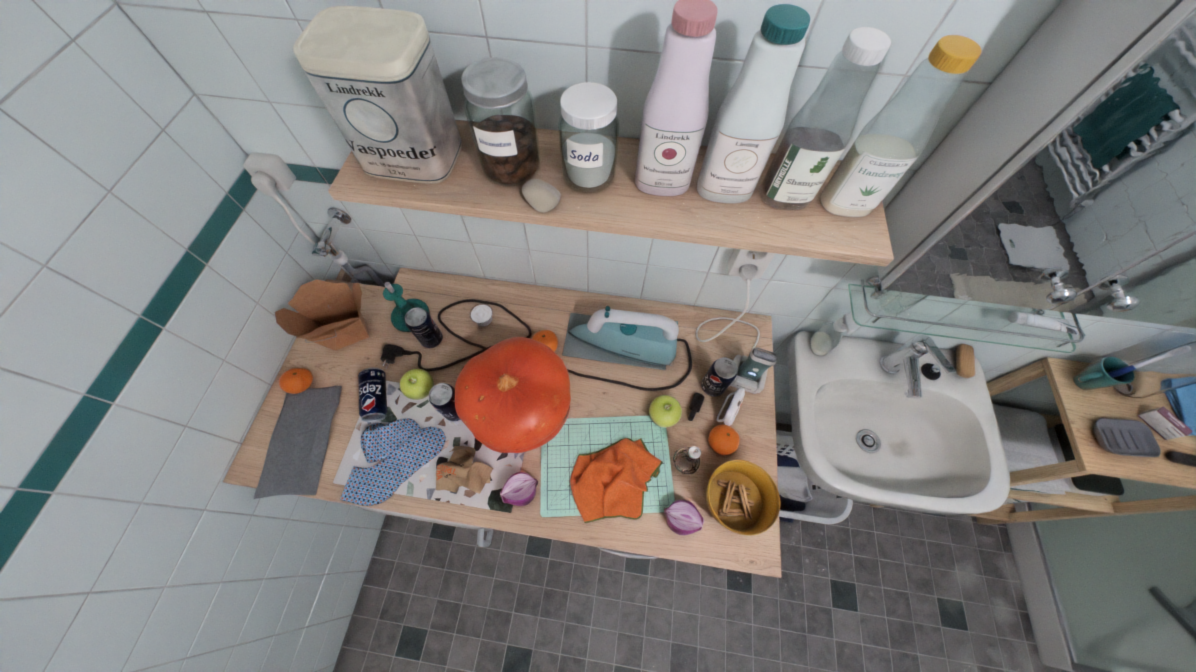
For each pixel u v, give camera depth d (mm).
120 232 725
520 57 657
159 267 793
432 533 1754
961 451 1133
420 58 569
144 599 849
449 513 951
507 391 864
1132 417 1071
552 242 1044
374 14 576
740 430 1034
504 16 608
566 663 1563
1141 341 1037
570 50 636
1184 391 1078
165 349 823
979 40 548
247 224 960
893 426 1229
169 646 914
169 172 787
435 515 949
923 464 1178
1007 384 1249
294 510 1237
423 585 1672
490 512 952
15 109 586
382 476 979
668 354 1056
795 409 1130
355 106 585
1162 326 977
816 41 577
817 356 1175
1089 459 1025
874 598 1654
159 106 757
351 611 1618
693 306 1188
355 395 1072
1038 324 918
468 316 1173
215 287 906
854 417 1240
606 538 929
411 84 562
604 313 1014
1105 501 1322
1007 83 559
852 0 531
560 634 1602
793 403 1147
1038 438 1351
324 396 1068
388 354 1085
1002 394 1385
